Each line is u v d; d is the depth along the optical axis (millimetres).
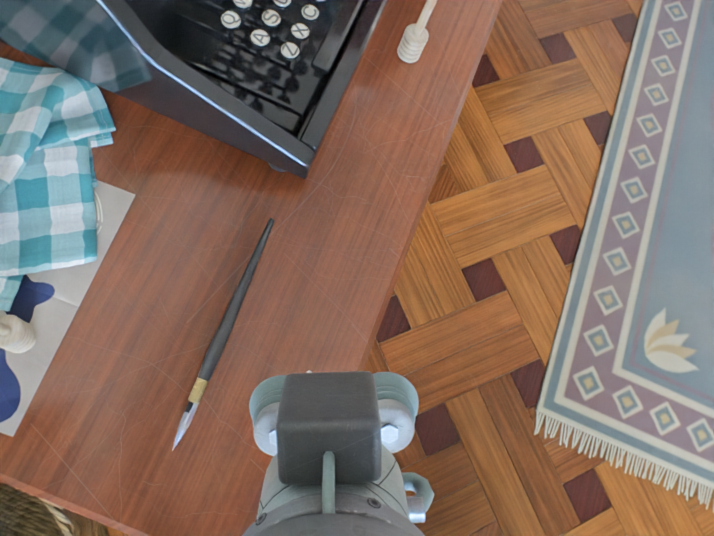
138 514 360
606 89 1404
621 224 1289
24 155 379
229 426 384
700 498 1141
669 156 1369
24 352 375
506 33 1400
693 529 1123
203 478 372
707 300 1271
